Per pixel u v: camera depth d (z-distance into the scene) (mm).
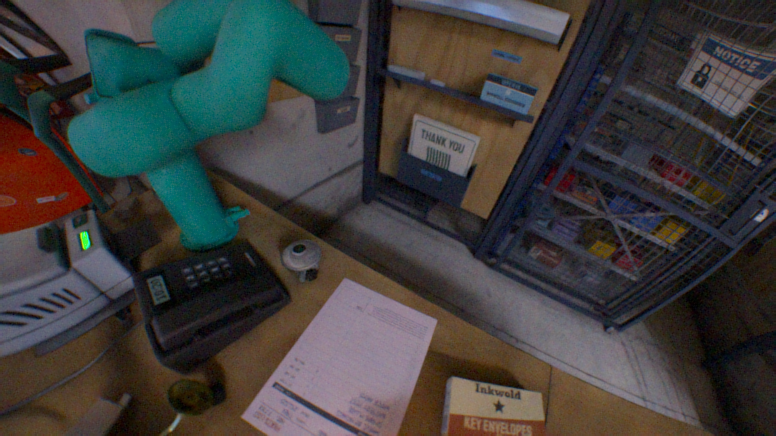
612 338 1509
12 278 207
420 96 1302
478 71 1095
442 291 1574
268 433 267
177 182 349
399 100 1373
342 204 1846
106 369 248
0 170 898
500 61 1027
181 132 247
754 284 1273
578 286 1649
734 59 599
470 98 1080
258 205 575
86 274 267
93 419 193
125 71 263
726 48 596
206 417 259
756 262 1317
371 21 1178
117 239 358
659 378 1303
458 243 1950
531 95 963
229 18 173
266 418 280
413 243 1854
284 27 193
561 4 799
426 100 1300
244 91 207
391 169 1716
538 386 379
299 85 268
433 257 1785
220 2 210
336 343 377
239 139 891
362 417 307
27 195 977
